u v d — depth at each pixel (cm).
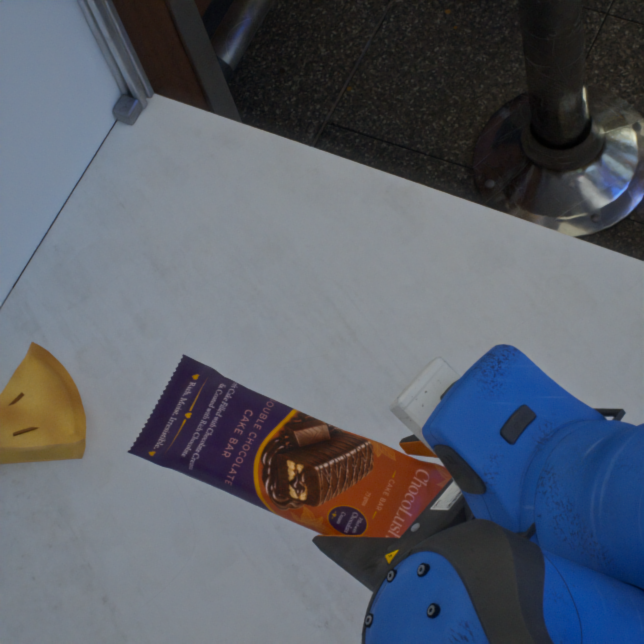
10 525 135.0
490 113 229.4
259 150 147.4
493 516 80.4
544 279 136.6
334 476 99.9
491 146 224.9
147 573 131.0
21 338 143.0
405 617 67.8
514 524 79.3
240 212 144.8
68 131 144.9
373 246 140.9
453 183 225.3
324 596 127.6
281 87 237.6
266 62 240.1
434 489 100.6
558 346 133.7
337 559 94.5
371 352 136.4
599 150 217.7
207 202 145.9
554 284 136.3
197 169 147.7
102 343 141.3
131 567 131.5
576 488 76.4
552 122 209.2
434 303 137.4
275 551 130.0
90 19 140.6
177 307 141.6
